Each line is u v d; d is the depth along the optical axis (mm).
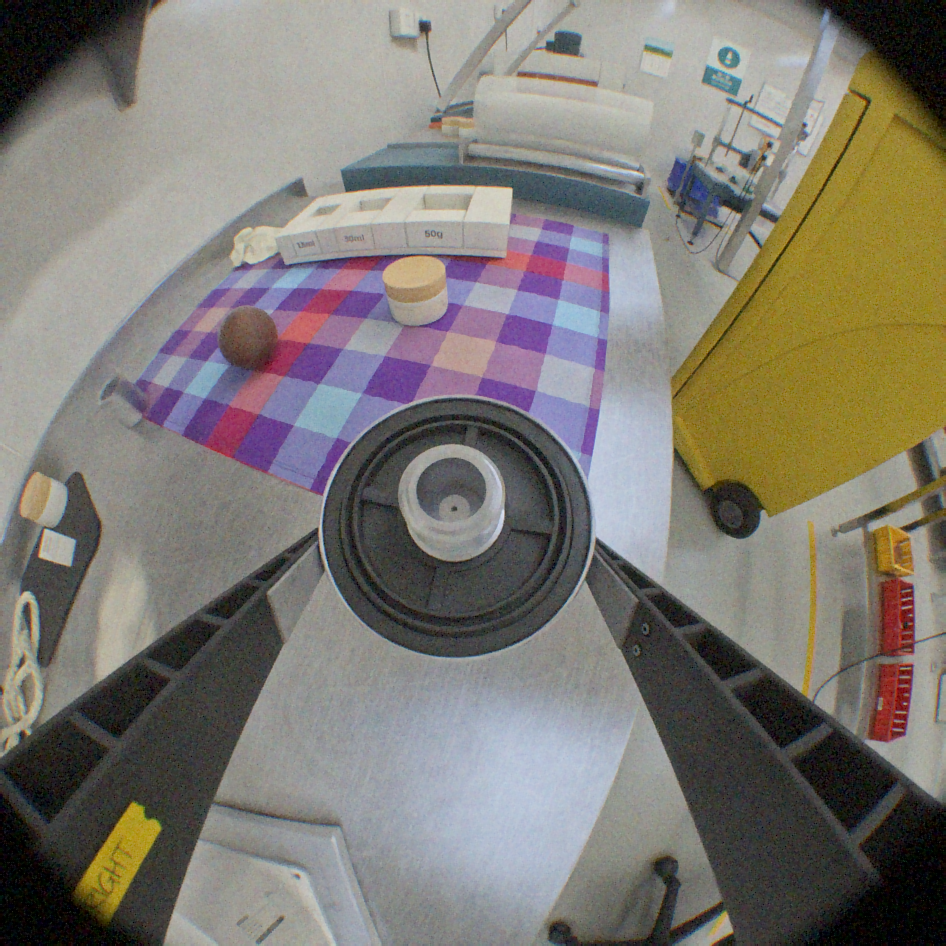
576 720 157
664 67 1373
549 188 440
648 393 256
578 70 690
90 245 181
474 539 70
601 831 560
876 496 978
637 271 344
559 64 686
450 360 268
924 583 724
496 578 82
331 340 283
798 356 520
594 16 1108
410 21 352
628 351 277
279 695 159
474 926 86
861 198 201
